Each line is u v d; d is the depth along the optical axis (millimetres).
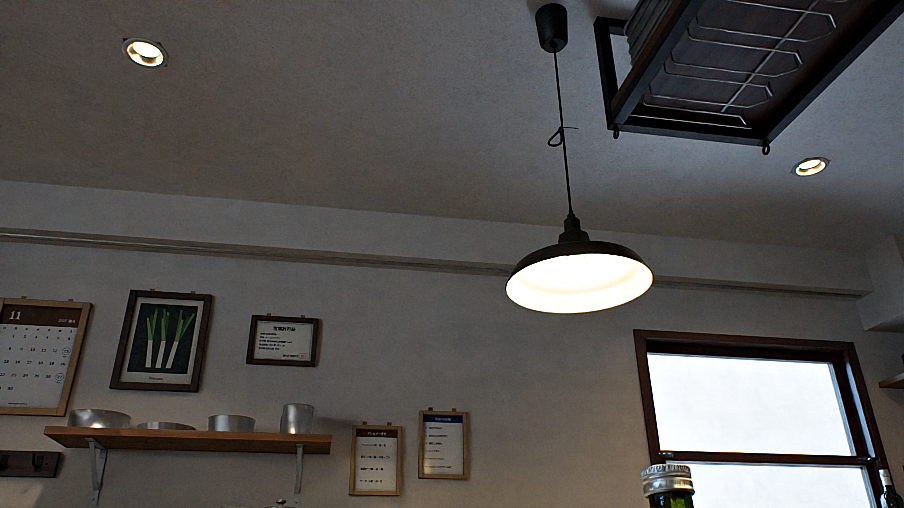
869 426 2830
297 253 2636
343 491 2362
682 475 431
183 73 2005
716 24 1416
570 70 2005
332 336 2598
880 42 1911
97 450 2281
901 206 2723
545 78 2035
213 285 2602
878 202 2694
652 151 2374
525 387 2646
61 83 2041
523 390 2639
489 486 2457
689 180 2542
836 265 3027
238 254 2640
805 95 1576
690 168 2470
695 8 1337
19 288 2468
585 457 2566
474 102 2132
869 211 2757
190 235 2547
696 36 1446
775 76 1497
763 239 2969
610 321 2839
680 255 2901
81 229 2482
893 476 2758
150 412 2363
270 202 2663
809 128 2262
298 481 2307
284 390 2477
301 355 2536
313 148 2345
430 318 2701
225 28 1848
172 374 2424
